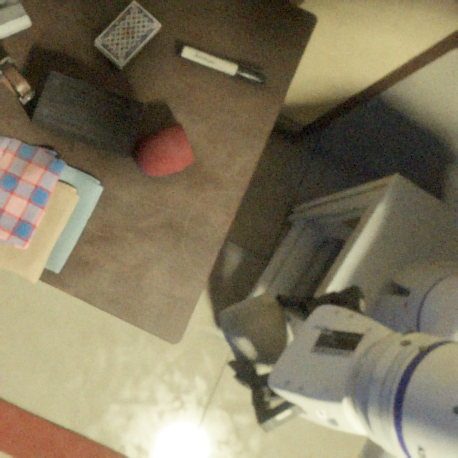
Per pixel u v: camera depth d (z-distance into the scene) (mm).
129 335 1833
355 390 654
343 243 1613
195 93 1185
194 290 1139
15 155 1163
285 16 1202
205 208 1158
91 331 1836
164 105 1182
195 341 1830
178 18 1203
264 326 793
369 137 1900
